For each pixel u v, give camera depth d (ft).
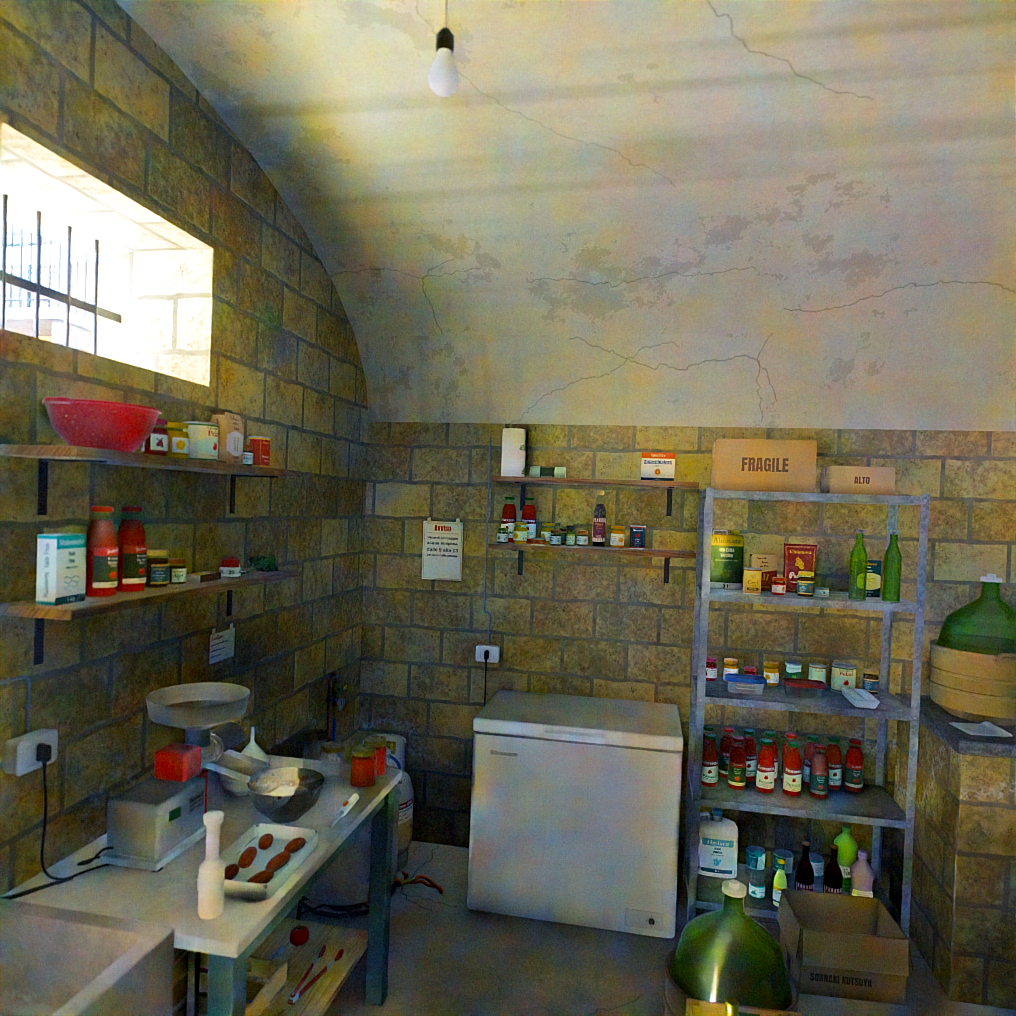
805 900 9.607
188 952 6.875
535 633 11.889
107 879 5.826
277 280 9.230
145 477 6.954
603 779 9.684
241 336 8.476
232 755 7.399
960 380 10.456
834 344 10.436
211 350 7.911
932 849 9.376
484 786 9.998
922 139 7.468
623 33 6.420
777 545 11.153
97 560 5.851
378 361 11.931
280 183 8.993
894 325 10.085
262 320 8.916
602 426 11.642
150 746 7.182
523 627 11.926
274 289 9.167
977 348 10.123
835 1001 8.640
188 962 6.873
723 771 10.892
